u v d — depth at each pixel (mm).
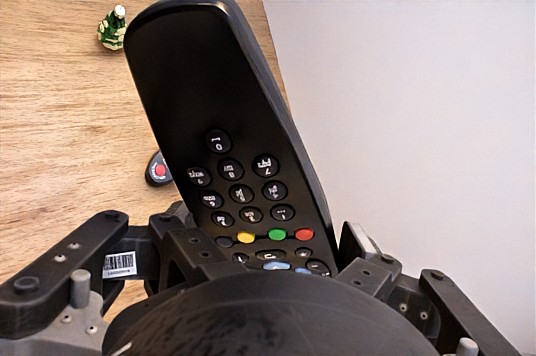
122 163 432
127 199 425
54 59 412
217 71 100
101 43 452
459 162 417
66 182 389
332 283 53
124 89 456
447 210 435
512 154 371
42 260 92
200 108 109
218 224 150
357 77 516
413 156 462
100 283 110
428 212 455
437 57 423
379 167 504
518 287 380
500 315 398
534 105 351
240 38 94
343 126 546
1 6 392
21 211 356
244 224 149
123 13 416
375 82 494
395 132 479
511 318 389
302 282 51
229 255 171
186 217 142
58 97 405
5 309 75
